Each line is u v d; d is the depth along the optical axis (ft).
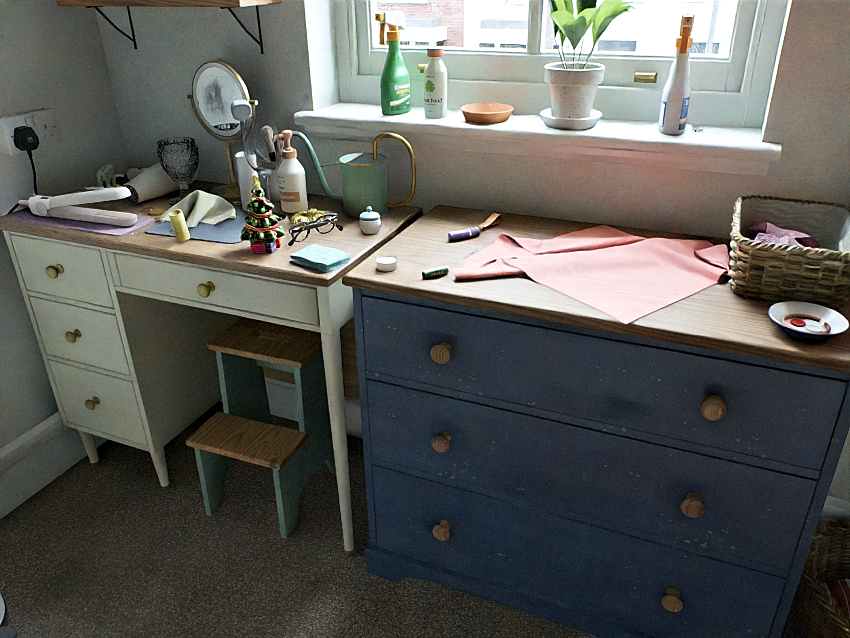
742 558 3.929
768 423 3.515
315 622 4.901
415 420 4.476
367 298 4.207
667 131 4.535
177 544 5.587
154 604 5.063
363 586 5.178
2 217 5.349
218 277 4.656
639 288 3.900
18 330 5.808
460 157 5.189
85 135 6.088
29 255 5.376
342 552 5.481
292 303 4.488
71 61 5.836
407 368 4.316
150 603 5.072
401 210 5.336
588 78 4.570
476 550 4.764
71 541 5.636
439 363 4.074
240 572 5.317
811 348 3.284
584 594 4.533
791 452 3.533
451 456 4.484
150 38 5.857
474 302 3.858
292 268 4.347
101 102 6.183
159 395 5.775
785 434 3.504
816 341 3.343
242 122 5.083
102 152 6.285
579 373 3.835
